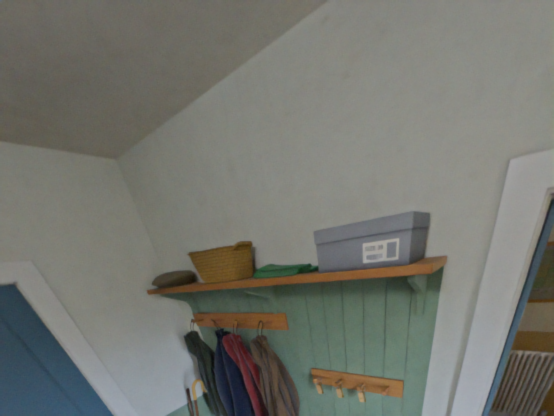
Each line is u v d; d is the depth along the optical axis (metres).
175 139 1.073
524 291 0.855
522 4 0.511
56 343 1.273
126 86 0.826
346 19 0.644
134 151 1.220
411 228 0.639
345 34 0.658
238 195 1.062
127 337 1.525
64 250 1.227
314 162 0.852
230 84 0.856
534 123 0.581
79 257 1.276
